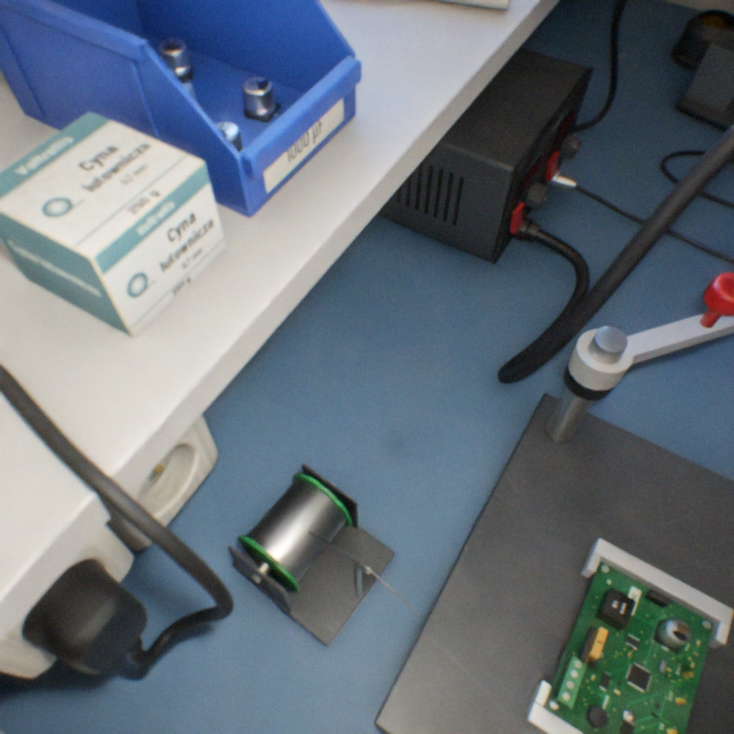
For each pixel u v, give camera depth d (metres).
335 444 0.537
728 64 0.749
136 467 0.244
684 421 0.551
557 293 0.634
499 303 0.627
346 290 0.636
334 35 0.323
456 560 0.482
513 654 0.428
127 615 0.263
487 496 0.511
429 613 0.460
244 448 0.535
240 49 0.364
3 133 0.345
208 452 0.322
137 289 0.255
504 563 0.463
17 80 0.331
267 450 0.534
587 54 0.881
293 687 0.433
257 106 0.340
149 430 0.242
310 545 0.424
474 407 0.559
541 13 0.445
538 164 0.601
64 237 0.231
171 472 0.321
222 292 0.282
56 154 0.257
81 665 0.250
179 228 0.261
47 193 0.244
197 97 0.359
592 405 0.560
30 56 0.308
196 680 0.435
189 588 0.469
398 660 0.442
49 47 0.294
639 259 0.380
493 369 0.582
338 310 0.621
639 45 0.893
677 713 0.399
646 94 0.827
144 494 0.314
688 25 0.842
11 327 0.270
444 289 0.637
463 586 0.453
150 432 0.242
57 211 0.238
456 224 0.631
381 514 0.502
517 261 0.659
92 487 0.223
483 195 0.585
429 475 0.521
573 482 0.499
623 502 0.490
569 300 0.629
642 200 0.713
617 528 0.478
